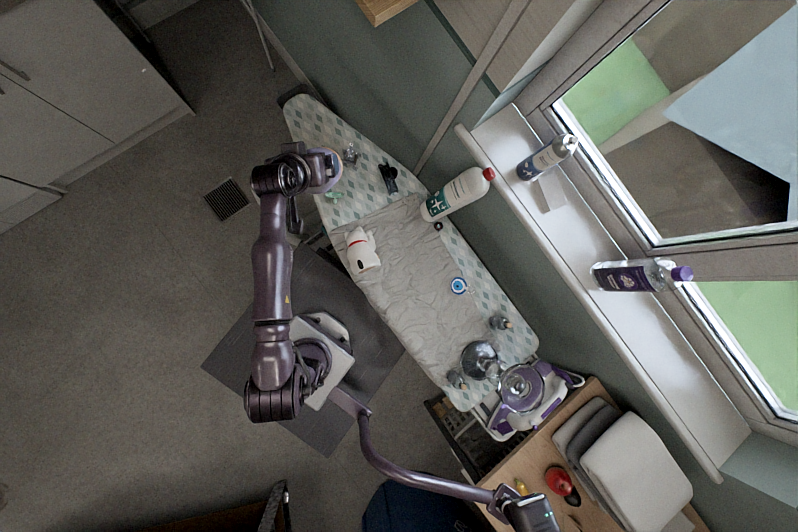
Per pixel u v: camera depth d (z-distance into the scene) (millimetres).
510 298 1383
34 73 1144
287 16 1472
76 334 1672
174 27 1852
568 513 1084
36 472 1604
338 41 1203
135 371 1697
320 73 1585
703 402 925
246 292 1800
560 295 1030
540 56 647
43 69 1151
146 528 1514
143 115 1584
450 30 714
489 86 722
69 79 1233
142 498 1659
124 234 1737
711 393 930
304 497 1764
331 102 1727
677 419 910
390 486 1756
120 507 1642
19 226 1672
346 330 1013
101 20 1138
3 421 1601
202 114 1838
